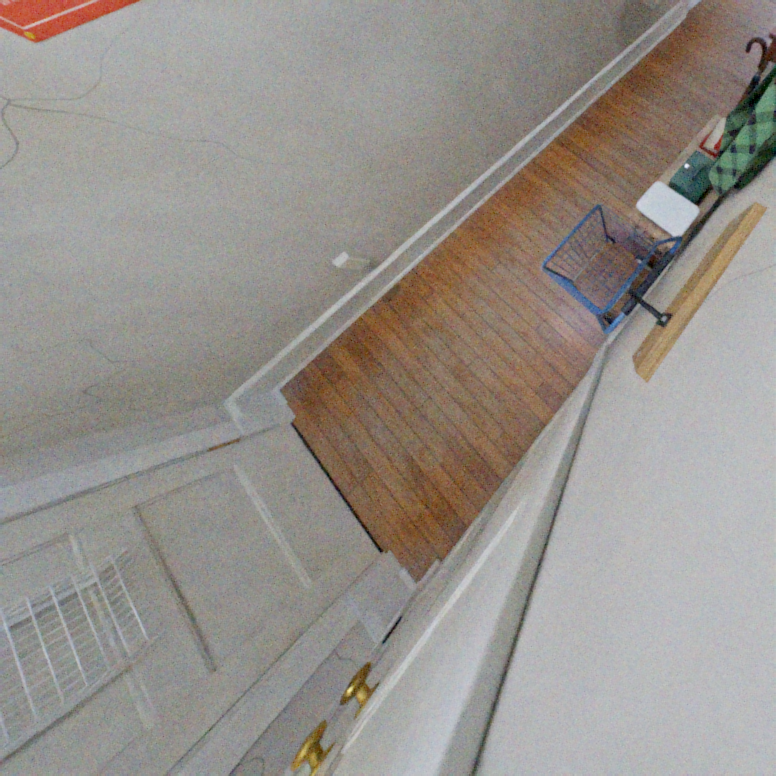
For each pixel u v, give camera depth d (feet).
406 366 4.815
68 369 2.635
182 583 2.766
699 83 7.122
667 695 0.232
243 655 2.657
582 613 0.404
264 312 3.766
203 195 2.625
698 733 0.198
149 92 2.071
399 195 4.290
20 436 2.659
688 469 0.419
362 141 3.412
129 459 3.092
